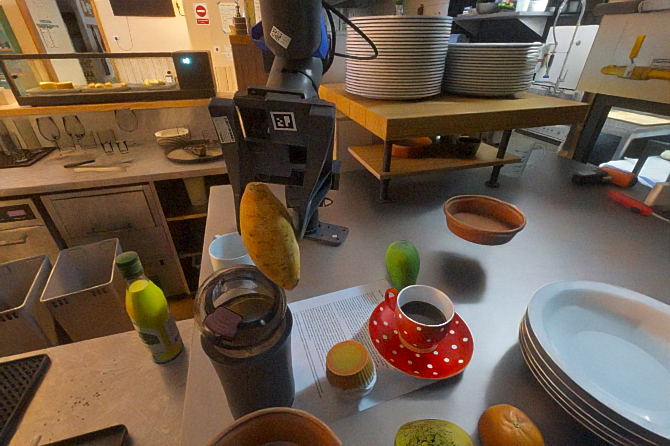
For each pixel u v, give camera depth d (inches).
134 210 60.75
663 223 30.46
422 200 34.92
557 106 33.47
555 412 15.15
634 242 27.66
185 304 74.72
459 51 36.46
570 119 34.84
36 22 204.69
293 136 11.35
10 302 53.39
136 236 63.66
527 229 29.58
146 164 59.67
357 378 14.63
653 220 30.96
